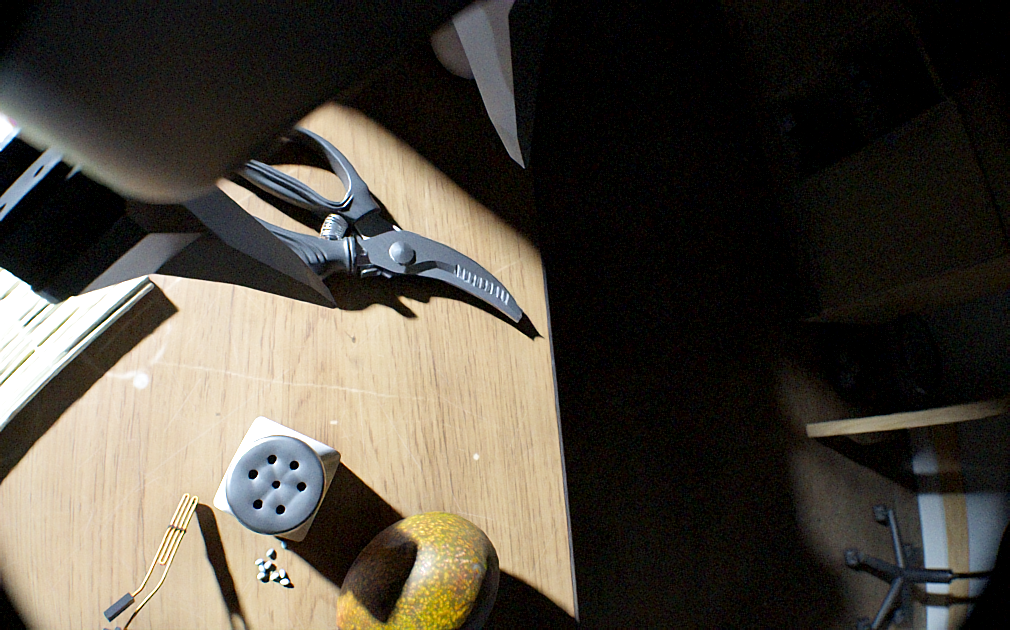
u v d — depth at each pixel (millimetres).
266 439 194
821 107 1793
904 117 1456
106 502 238
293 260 154
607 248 1380
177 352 272
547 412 351
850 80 1465
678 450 1287
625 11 1730
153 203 103
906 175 1277
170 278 281
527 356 357
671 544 1203
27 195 81
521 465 333
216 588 247
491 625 297
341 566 275
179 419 264
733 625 1208
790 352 1564
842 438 1561
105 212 91
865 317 1654
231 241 125
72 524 228
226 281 129
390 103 372
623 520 1170
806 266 1648
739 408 1410
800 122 1682
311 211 323
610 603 1100
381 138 360
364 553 246
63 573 219
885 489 1592
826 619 1337
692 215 1553
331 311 313
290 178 307
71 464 236
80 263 89
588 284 1321
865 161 1395
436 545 234
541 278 381
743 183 1707
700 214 1570
